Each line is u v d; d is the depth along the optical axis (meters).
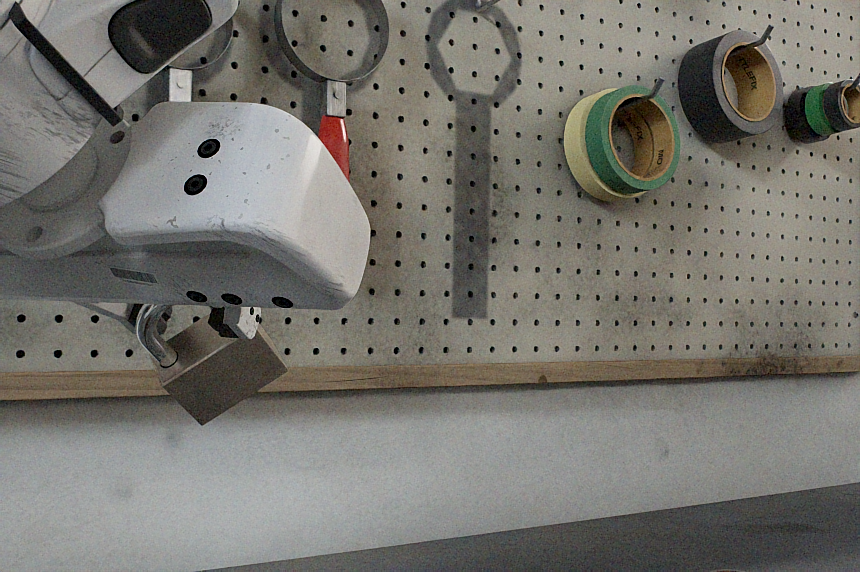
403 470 0.836
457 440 0.866
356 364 0.785
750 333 1.035
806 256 1.086
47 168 0.277
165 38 0.285
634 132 0.931
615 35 0.936
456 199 0.837
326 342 0.771
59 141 0.276
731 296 1.020
